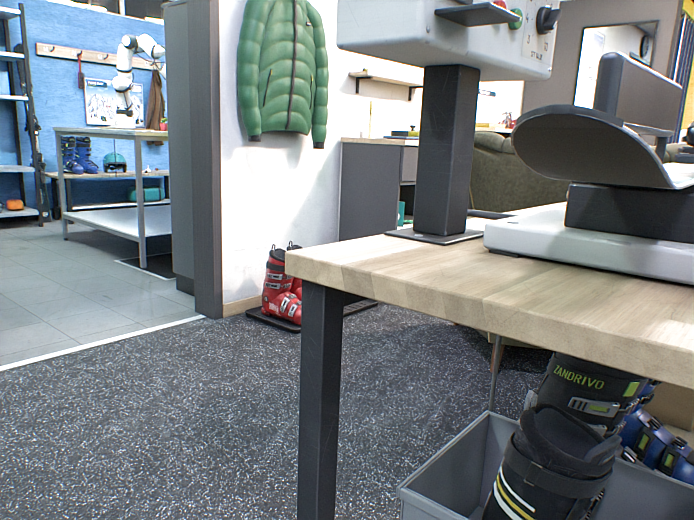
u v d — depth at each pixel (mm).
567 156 423
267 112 2506
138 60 5575
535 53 781
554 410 793
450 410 1828
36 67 4910
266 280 2604
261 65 2437
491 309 477
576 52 4416
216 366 2092
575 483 701
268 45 2433
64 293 2918
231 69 2429
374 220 2973
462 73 714
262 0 2356
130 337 2345
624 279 579
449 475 872
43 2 4858
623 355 410
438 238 748
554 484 714
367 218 3004
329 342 667
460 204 776
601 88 863
